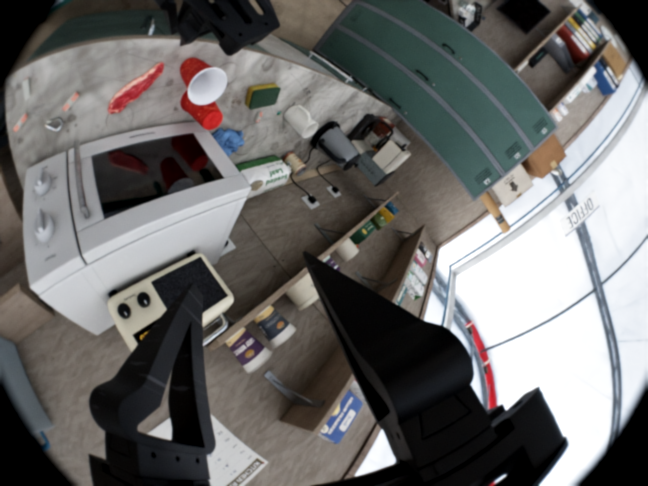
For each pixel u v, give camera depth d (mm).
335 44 1318
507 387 1783
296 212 1081
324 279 77
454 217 1811
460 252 2251
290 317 751
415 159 1816
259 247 842
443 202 1822
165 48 226
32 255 98
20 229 154
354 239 1089
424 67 1104
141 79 237
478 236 2069
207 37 369
